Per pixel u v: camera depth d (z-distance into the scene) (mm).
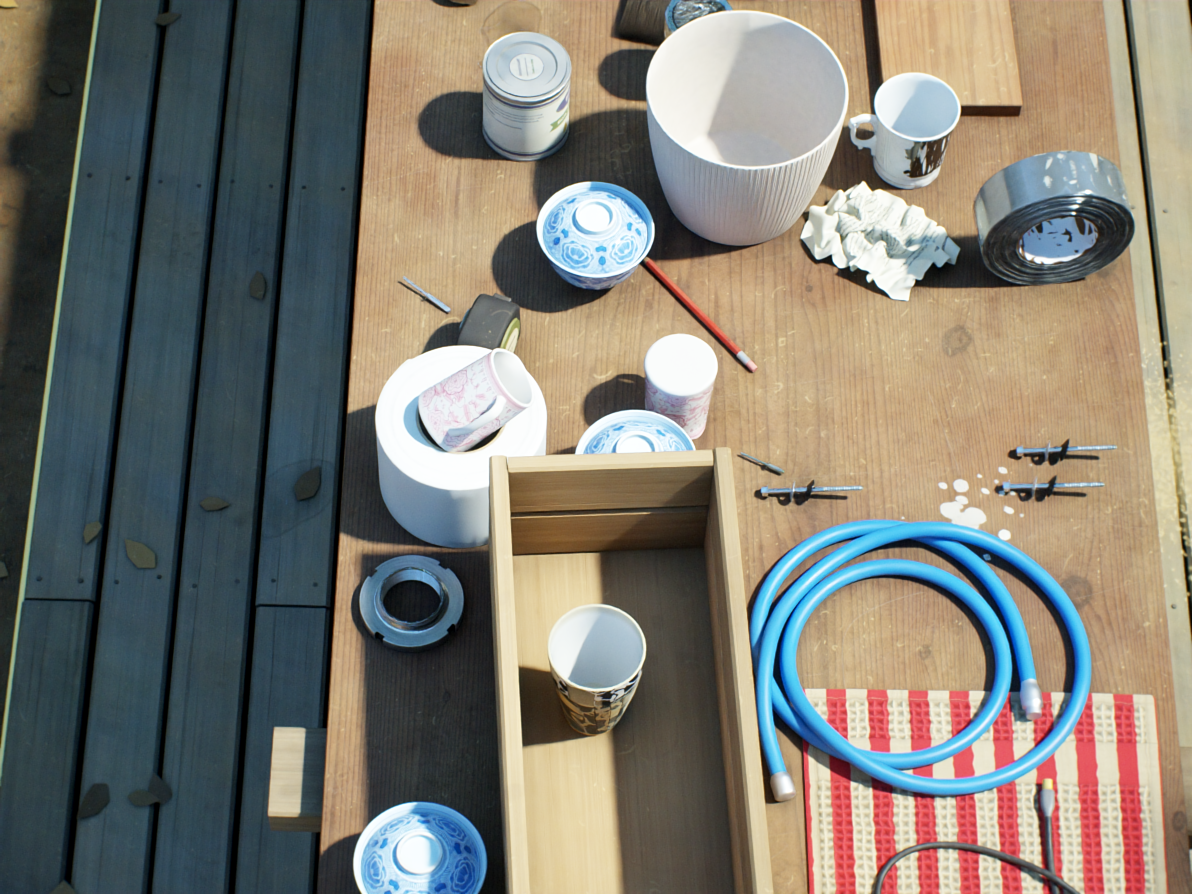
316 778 2646
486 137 2981
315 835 3425
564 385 2834
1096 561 2748
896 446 2808
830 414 2825
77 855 3397
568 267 2834
